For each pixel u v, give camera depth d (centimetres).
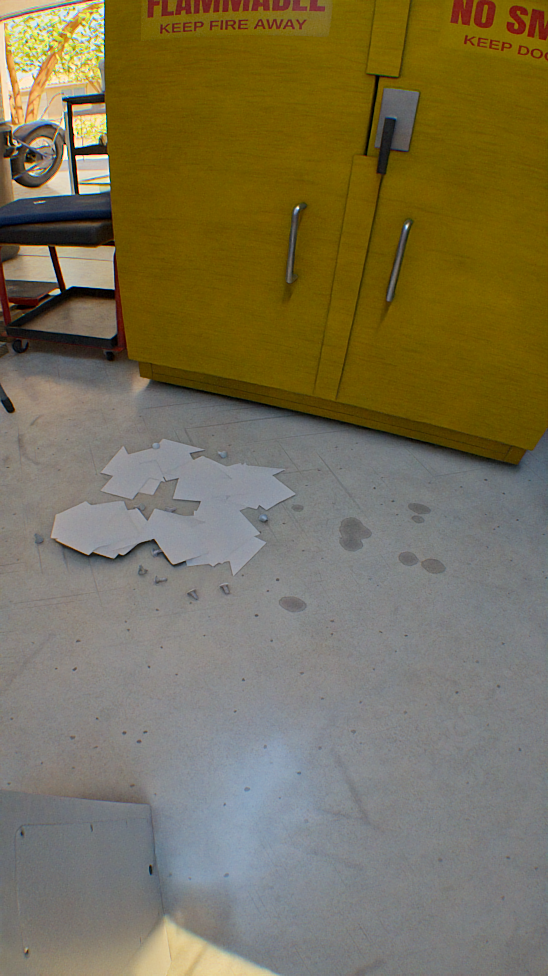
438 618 77.3
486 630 75.7
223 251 83.2
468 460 107.0
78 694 64.5
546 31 37.5
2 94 337.7
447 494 98.7
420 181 62.8
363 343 89.7
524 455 109.8
